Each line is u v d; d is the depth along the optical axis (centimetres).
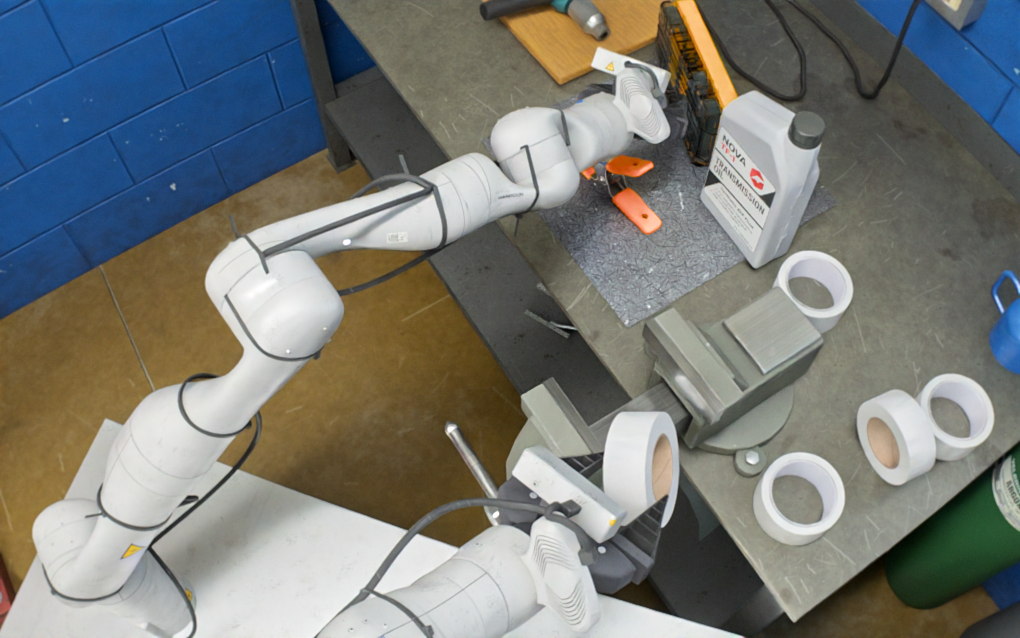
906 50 135.6
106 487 85.8
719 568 165.1
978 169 132.6
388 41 145.8
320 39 203.0
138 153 208.4
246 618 120.3
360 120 217.2
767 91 139.2
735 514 107.8
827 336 119.1
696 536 168.2
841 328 119.6
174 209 229.7
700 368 97.2
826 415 113.7
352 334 218.0
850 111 137.9
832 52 144.1
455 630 61.0
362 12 149.3
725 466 110.8
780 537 104.7
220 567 123.7
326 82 214.7
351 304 221.9
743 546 105.9
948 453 108.4
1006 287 122.4
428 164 210.4
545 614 120.4
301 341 75.9
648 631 119.0
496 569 66.1
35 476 201.0
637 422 84.3
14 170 190.0
